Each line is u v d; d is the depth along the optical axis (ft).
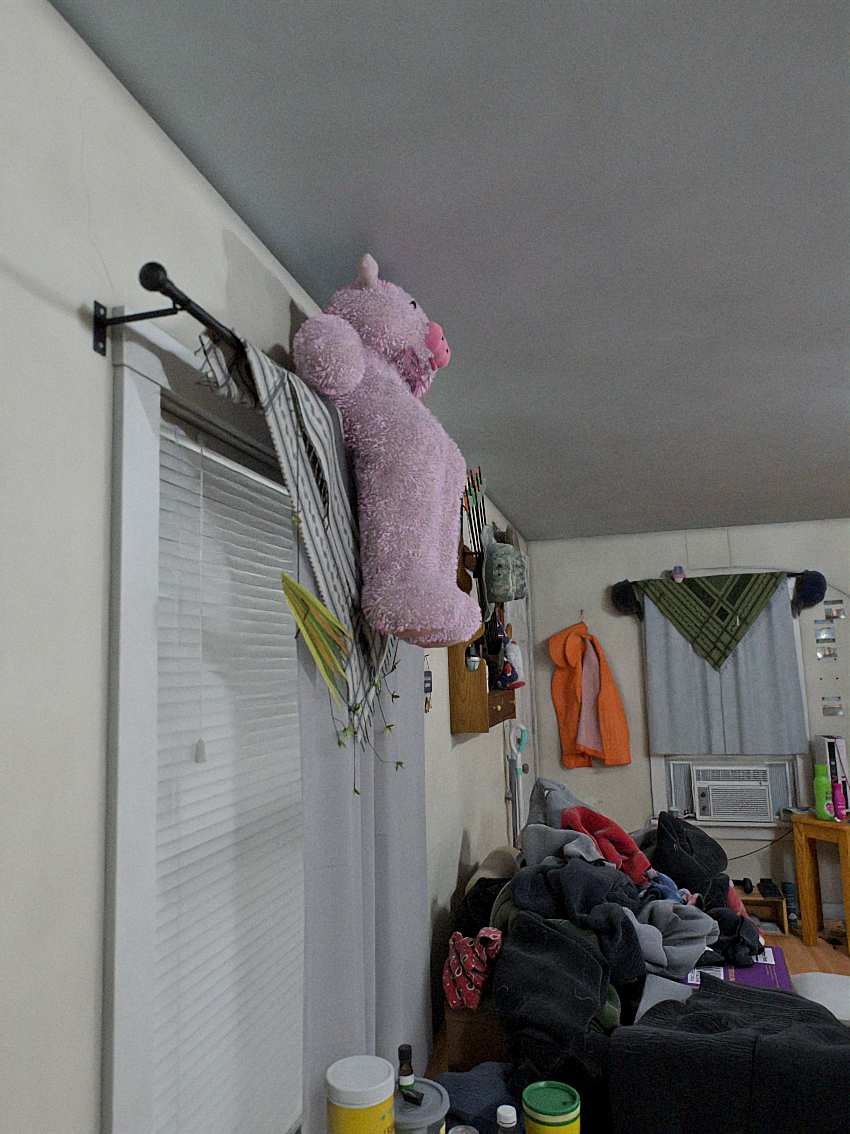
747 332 6.194
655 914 6.094
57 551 2.820
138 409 3.263
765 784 14.547
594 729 15.402
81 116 3.109
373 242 4.712
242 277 4.396
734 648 14.785
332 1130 3.677
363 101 3.534
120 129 3.358
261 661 4.558
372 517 4.353
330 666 4.020
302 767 3.790
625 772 15.414
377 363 4.501
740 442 9.375
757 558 15.197
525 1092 4.412
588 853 6.818
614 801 15.409
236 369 3.605
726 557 15.288
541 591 16.258
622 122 3.715
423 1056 5.574
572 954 5.574
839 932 13.444
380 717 5.156
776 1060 4.308
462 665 8.673
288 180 4.091
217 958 3.878
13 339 2.678
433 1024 7.213
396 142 3.817
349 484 4.515
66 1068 2.701
